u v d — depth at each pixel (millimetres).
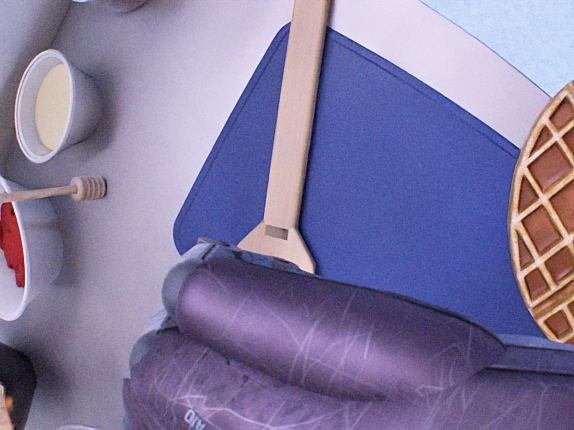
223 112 282
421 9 221
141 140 315
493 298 221
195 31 285
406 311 57
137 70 310
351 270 255
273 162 258
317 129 254
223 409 58
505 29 200
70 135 300
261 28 263
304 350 56
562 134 181
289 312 60
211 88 284
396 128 235
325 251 261
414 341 53
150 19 301
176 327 71
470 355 50
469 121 217
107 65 324
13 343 453
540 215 195
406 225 239
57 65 315
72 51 344
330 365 54
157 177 311
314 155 257
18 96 318
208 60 282
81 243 359
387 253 245
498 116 212
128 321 344
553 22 187
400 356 52
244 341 60
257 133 271
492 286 221
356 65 240
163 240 315
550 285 191
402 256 241
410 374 51
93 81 325
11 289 378
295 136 250
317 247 263
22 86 316
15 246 377
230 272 67
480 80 213
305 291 62
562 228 186
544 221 195
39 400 446
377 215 245
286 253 261
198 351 65
